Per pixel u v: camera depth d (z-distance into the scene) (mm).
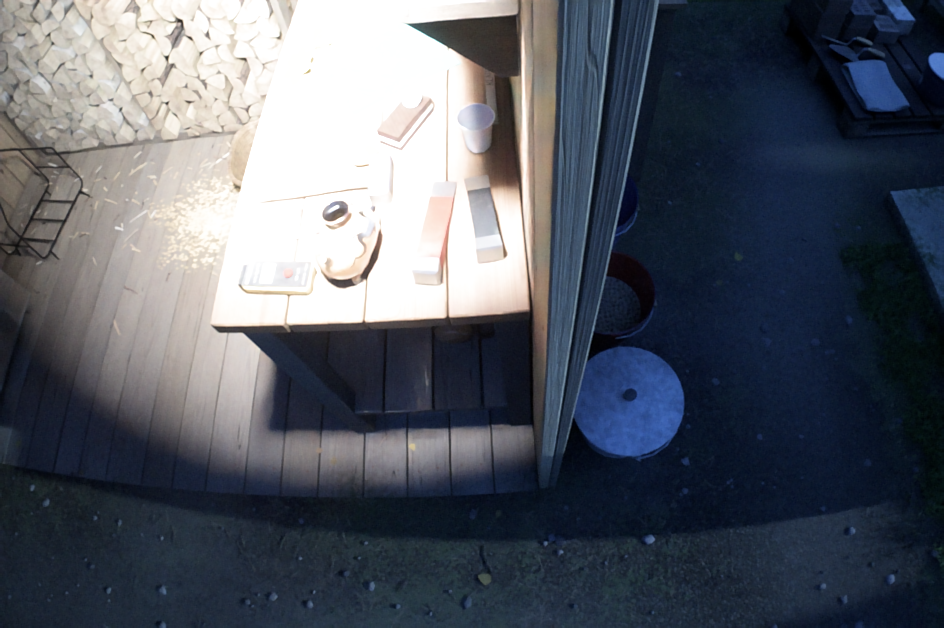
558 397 699
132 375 1647
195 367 1672
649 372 1379
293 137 1114
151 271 1896
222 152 2242
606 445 1281
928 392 1523
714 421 1540
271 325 871
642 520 1384
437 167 1053
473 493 1446
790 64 2467
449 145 1085
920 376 1552
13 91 1893
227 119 2167
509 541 1365
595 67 267
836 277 1801
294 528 1381
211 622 1200
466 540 1368
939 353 1586
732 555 1304
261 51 1926
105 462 1460
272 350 1011
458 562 1332
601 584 1286
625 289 1694
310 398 1618
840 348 1646
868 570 1228
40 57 1789
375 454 1515
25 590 1170
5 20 1627
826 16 2270
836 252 1860
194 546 1330
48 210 2084
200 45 1873
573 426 1557
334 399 1273
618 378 1369
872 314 1703
